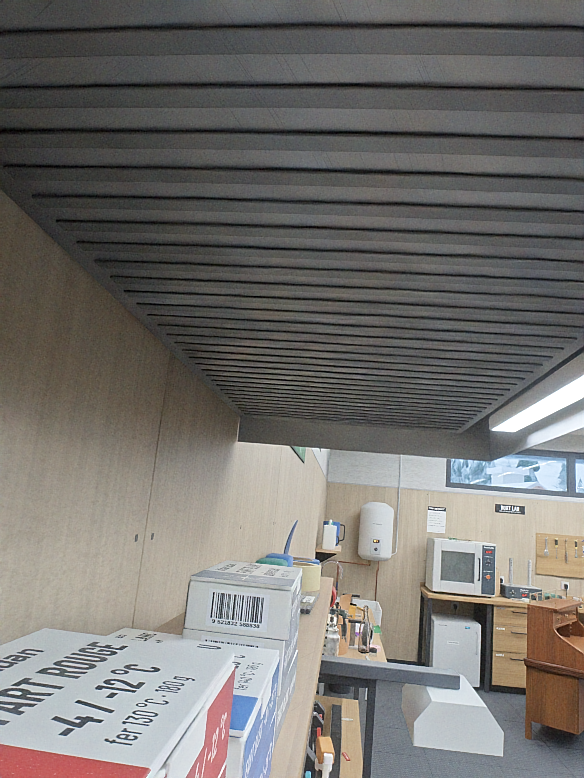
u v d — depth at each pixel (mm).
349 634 3219
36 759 104
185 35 208
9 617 378
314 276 415
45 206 347
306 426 1105
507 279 390
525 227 324
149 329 592
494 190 287
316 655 627
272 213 332
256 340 588
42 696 136
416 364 627
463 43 200
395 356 600
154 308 517
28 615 402
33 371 389
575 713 4124
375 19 197
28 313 378
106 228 369
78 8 202
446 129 249
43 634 195
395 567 6399
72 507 459
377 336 546
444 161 272
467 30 195
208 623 383
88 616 500
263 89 233
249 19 201
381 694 5132
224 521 1052
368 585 6383
